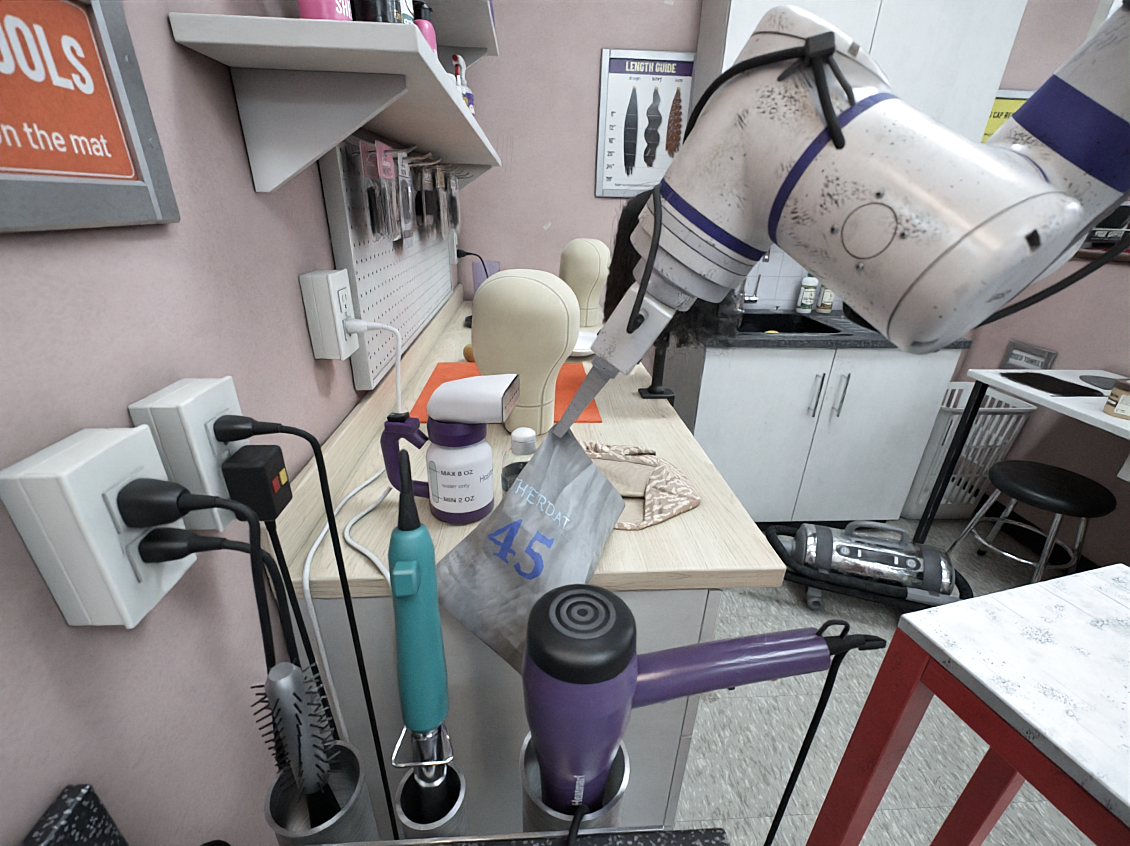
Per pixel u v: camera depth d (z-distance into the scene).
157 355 0.396
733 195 0.338
